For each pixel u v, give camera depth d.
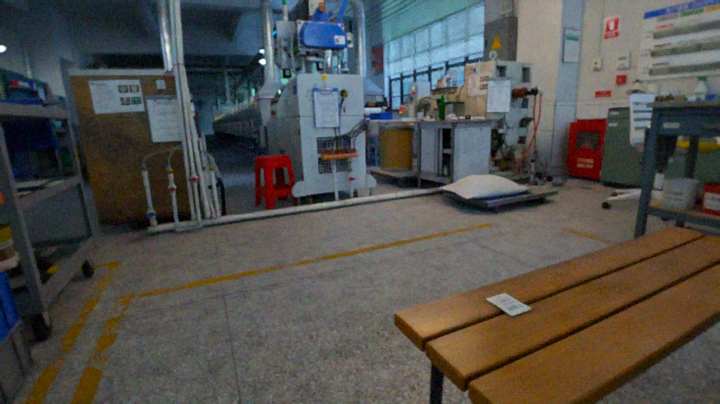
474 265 1.753
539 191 2.940
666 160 2.147
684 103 1.674
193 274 1.762
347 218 2.694
